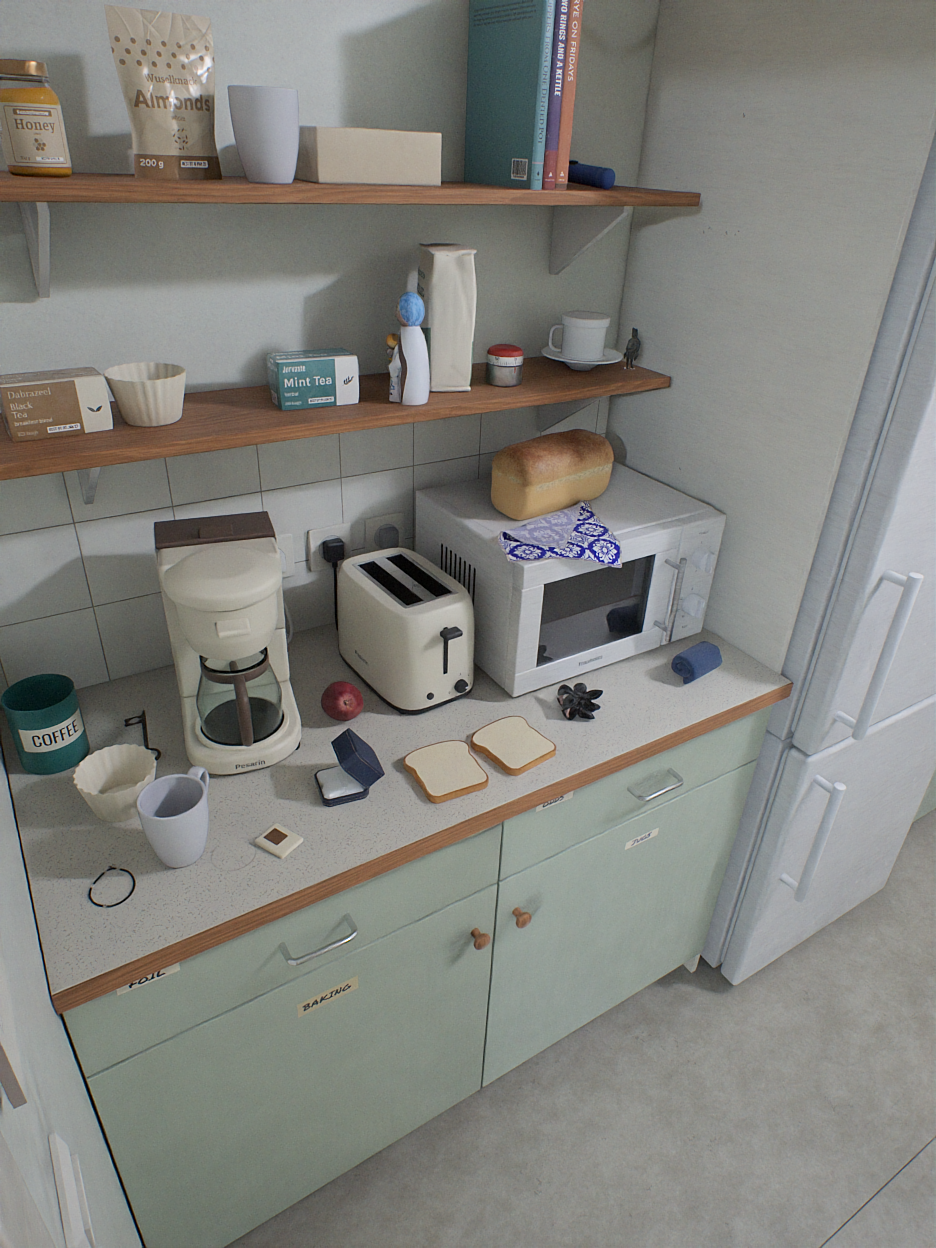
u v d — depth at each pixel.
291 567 1.484
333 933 1.142
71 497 1.232
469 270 1.230
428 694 1.336
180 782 1.063
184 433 1.089
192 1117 1.160
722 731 1.480
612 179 1.294
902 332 1.202
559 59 1.115
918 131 1.089
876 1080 1.765
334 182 1.074
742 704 1.423
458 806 1.173
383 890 1.159
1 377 1.028
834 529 1.379
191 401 1.219
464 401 1.282
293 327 1.303
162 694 1.377
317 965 1.156
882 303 1.192
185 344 1.227
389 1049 1.361
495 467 1.392
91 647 1.357
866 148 1.152
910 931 2.113
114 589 1.333
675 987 1.942
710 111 1.353
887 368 1.234
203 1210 1.281
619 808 1.408
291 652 1.506
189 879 1.038
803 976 1.983
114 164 1.077
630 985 1.773
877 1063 1.799
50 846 1.076
